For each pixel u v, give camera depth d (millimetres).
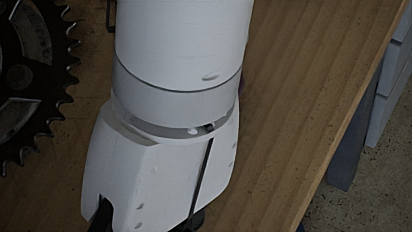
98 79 887
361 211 1719
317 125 857
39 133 797
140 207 611
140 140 582
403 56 1304
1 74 816
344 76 868
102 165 604
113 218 620
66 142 873
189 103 560
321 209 1726
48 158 870
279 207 839
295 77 872
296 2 892
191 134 583
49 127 804
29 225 854
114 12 905
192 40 528
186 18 518
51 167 867
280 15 890
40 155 872
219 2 515
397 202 1718
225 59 549
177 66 541
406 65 1435
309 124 858
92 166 613
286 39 883
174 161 601
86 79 889
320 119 858
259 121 863
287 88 869
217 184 669
